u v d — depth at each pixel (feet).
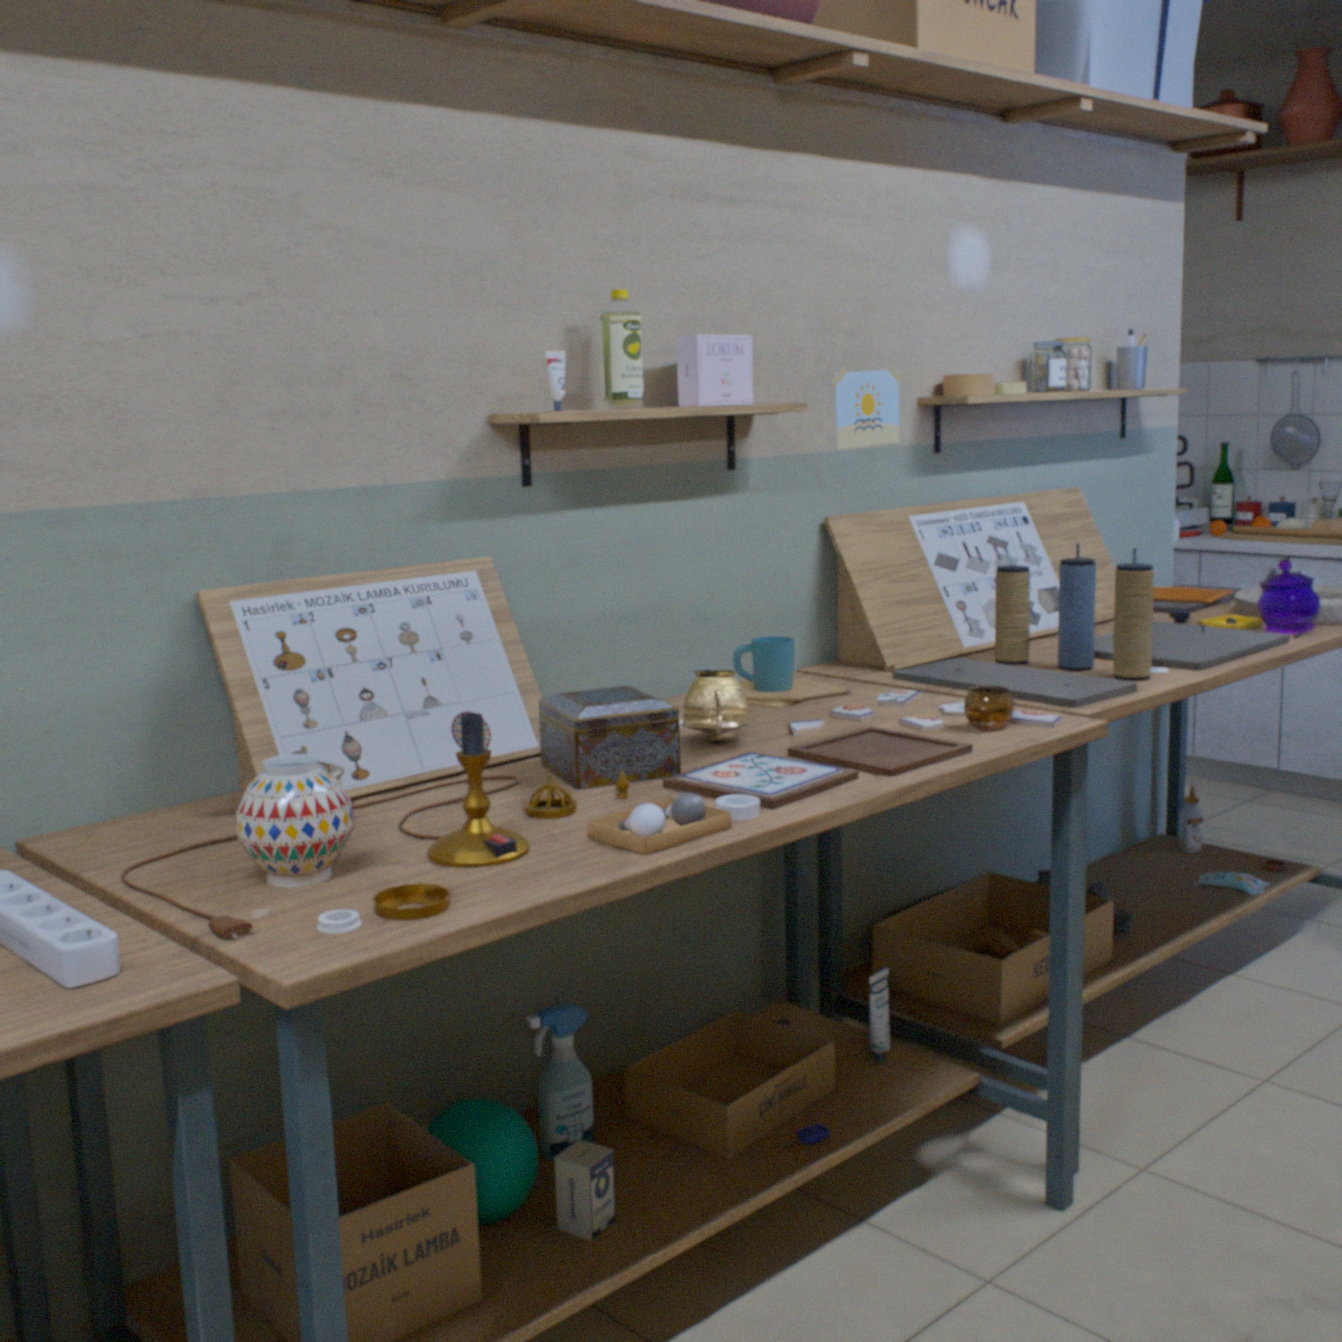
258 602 6.879
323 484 7.158
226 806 6.738
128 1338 6.531
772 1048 8.756
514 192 7.735
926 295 10.167
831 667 9.653
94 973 4.698
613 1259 6.905
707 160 8.642
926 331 10.210
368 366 7.256
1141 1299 7.565
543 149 7.832
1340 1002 11.060
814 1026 9.359
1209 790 16.821
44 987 4.688
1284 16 17.111
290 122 6.837
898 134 9.782
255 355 6.845
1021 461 11.161
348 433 7.221
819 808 6.428
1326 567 15.740
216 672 6.884
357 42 7.026
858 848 10.319
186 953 4.943
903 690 8.859
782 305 9.205
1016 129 10.664
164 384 6.564
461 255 7.554
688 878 9.188
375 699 7.062
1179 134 11.747
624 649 8.614
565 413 7.578
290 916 5.270
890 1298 7.635
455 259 7.532
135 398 6.482
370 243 7.190
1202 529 17.664
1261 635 10.028
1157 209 12.095
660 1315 7.550
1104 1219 8.295
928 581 10.016
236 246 6.724
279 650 6.851
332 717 6.887
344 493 7.242
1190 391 18.577
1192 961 11.918
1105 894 11.041
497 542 7.906
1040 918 10.648
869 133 9.584
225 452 6.796
